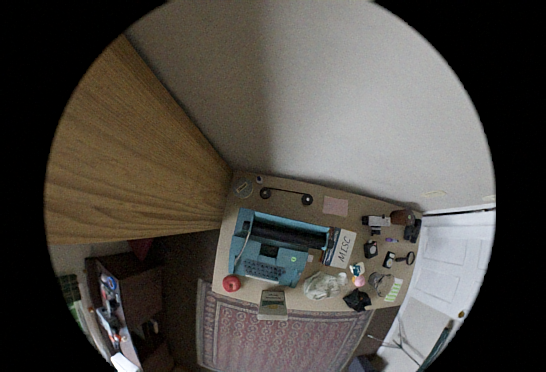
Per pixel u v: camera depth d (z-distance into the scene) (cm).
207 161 43.8
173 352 116.3
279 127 31.2
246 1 5.3
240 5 5.7
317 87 17.5
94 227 10.8
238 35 10.1
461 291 37.0
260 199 63.8
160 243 136.7
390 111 16.1
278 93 20.7
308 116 25.2
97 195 11.1
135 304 75.3
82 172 8.1
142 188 20.4
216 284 59.8
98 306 53.3
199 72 16.4
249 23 8.3
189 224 40.0
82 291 42.5
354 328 116.6
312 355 113.8
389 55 7.5
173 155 27.3
